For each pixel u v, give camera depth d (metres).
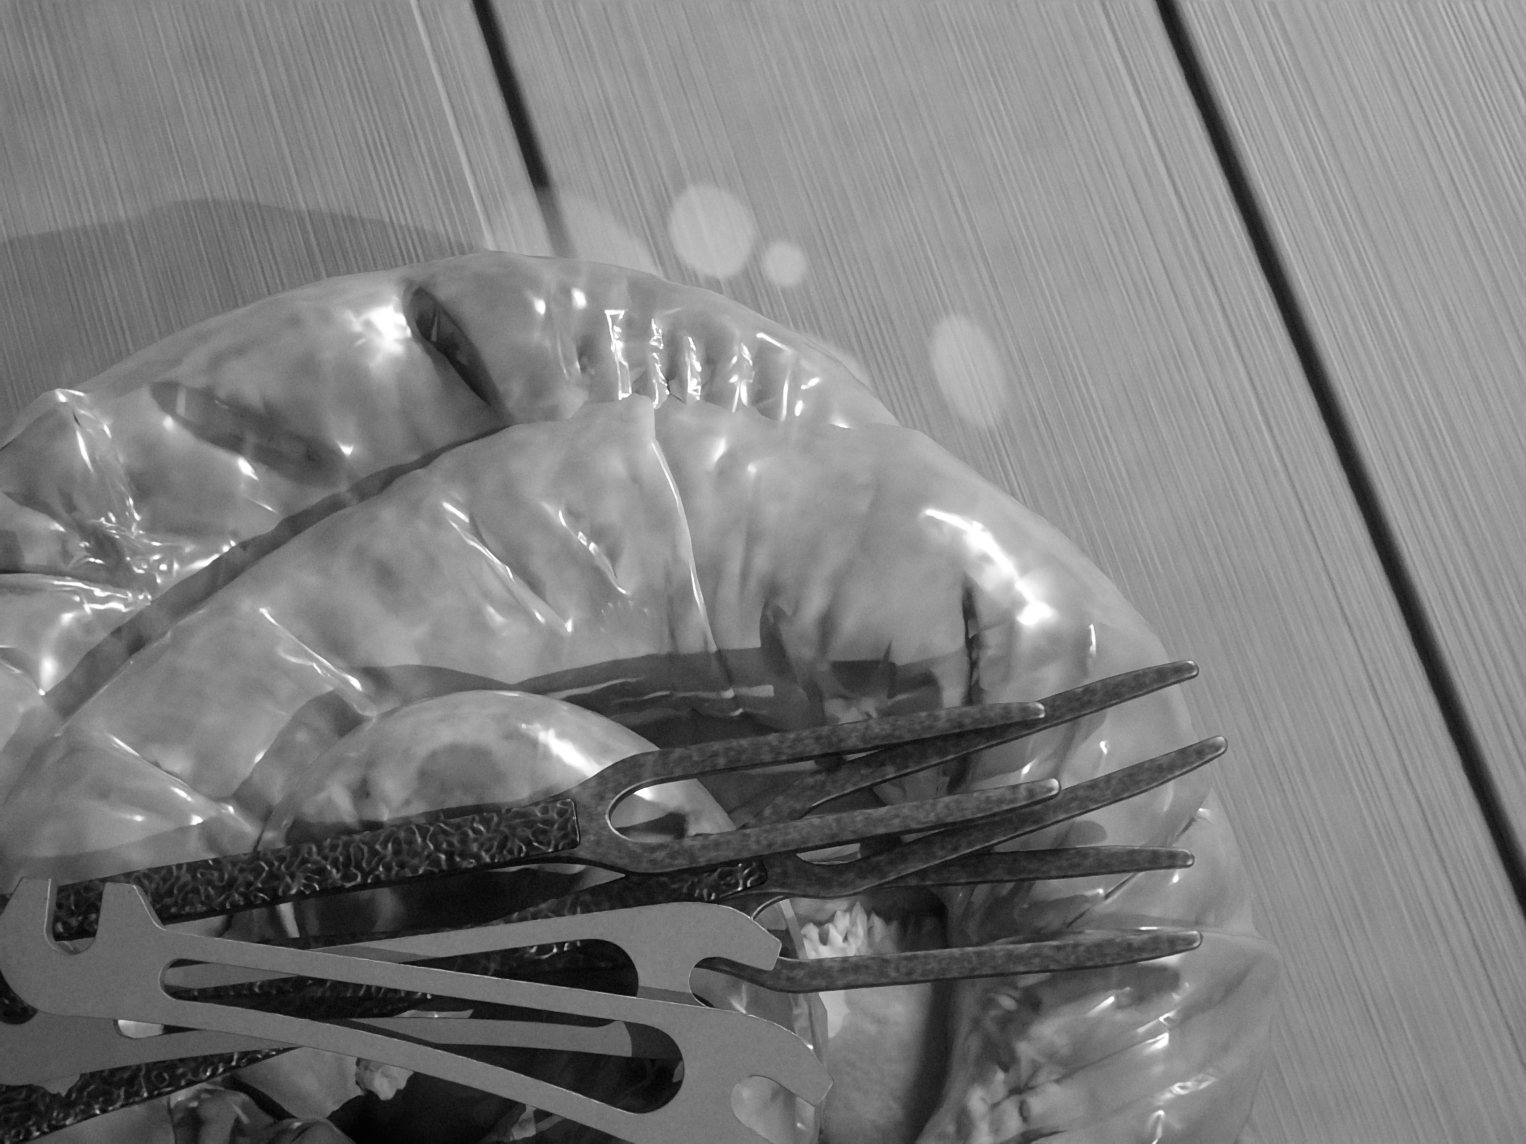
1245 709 0.554
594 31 0.597
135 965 0.481
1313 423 0.573
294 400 0.534
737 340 0.538
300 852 0.498
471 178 0.588
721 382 0.534
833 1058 0.517
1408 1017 0.537
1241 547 0.563
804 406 0.536
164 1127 0.495
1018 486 0.568
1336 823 0.548
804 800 0.499
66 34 0.598
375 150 0.590
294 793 0.509
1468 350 0.574
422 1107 0.516
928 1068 0.516
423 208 0.586
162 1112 0.496
